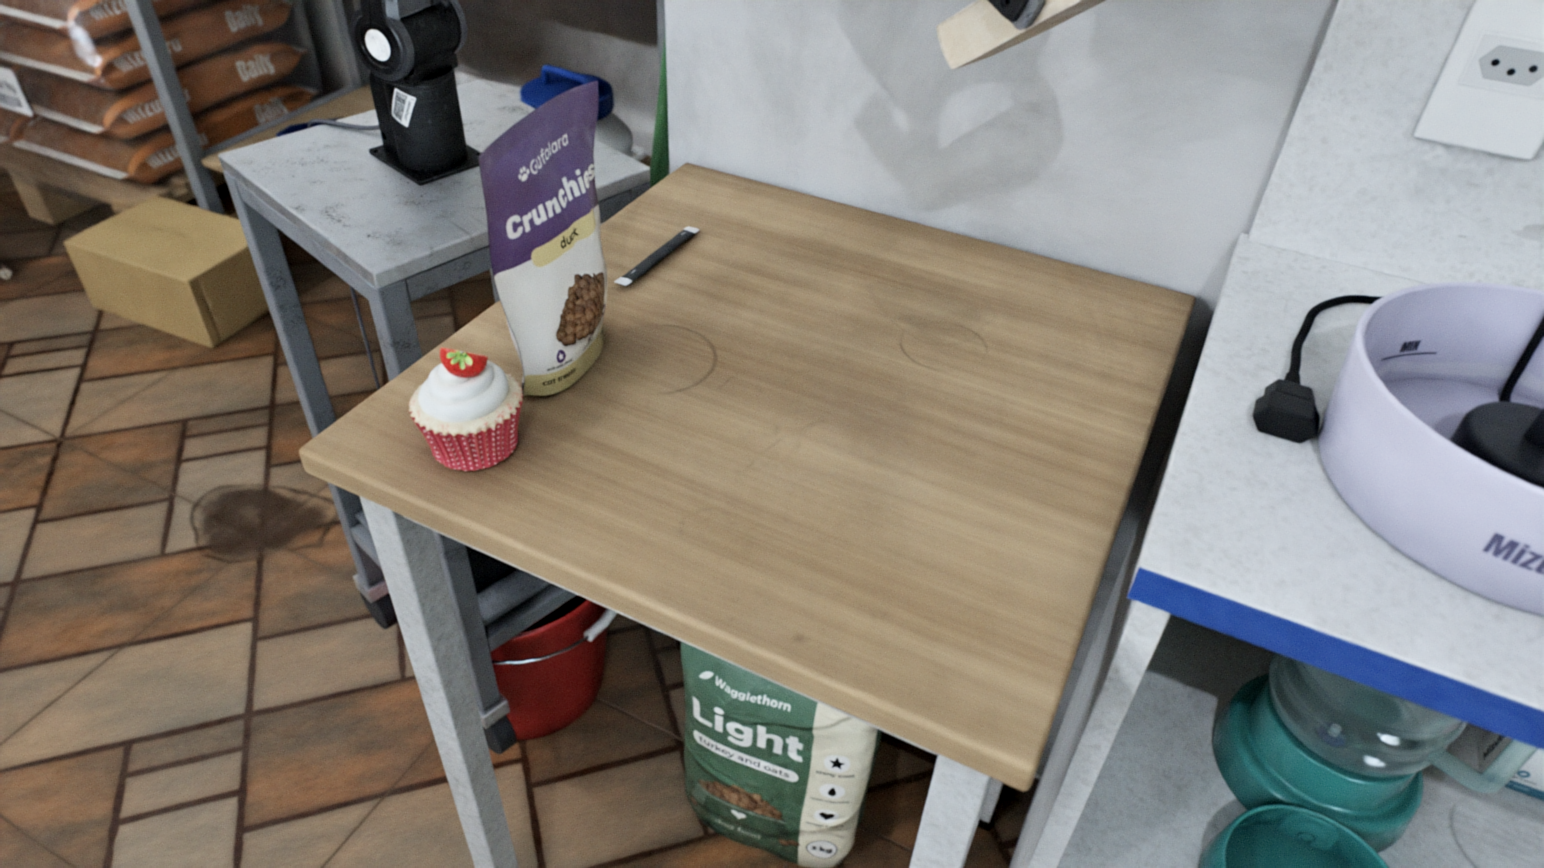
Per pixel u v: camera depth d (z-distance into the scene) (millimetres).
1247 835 839
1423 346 618
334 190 926
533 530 604
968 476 653
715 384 719
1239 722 883
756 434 678
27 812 1296
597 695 1458
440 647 789
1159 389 731
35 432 1857
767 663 543
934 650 545
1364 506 538
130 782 1332
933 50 833
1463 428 552
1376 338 598
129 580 1595
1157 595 520
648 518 615
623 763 1376
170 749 1371
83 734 1384
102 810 1301
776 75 913
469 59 2430
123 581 1593
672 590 571
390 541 708
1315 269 751
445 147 945
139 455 1818
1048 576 588
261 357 2054
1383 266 747
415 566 726
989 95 833
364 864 1258
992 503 634
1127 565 878
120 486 1756
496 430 625
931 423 693
